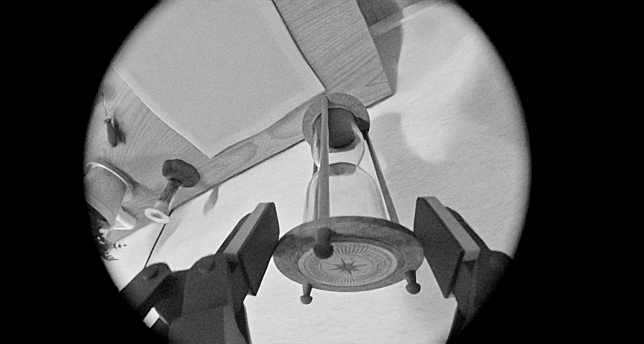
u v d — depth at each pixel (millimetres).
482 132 220
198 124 379
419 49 420
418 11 543
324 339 179
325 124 140
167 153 435
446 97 288
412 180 238
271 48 287
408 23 551
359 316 177
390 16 639
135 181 504
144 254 553
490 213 167
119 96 328
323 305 202
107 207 416
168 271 55
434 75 336
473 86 269
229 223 397
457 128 245
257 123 379
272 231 92
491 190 178
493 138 207
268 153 439
